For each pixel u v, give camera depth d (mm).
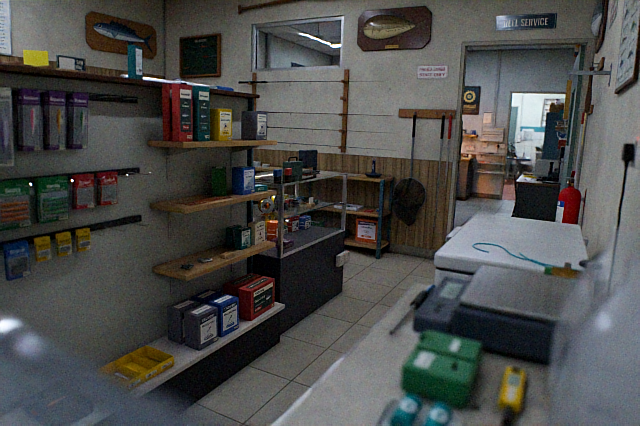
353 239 4663
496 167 8603
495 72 8352
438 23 4090
